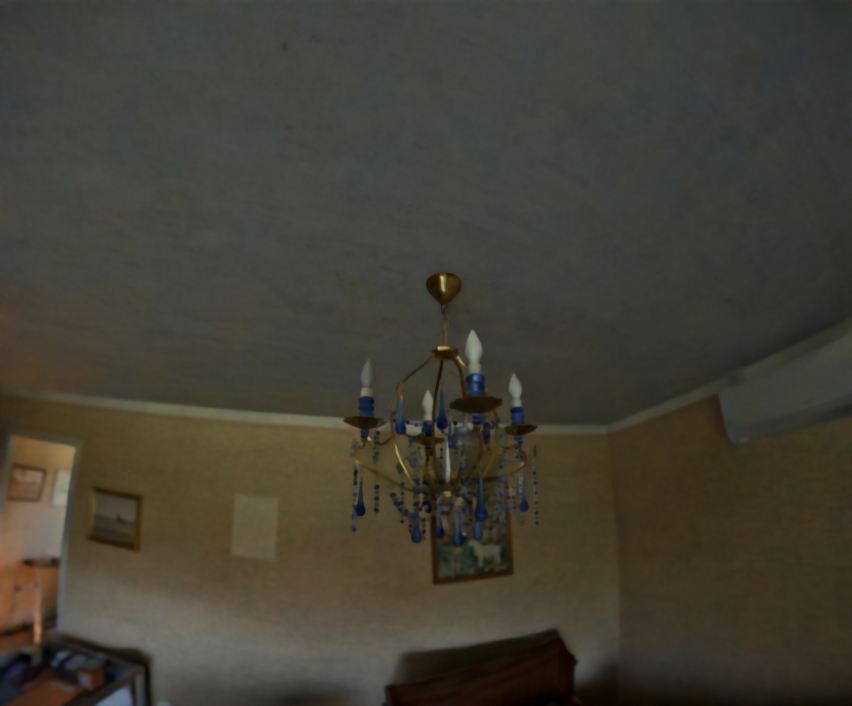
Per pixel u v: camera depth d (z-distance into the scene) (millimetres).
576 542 2186
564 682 1496
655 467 1974
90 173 402
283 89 360
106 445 1802
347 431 2203
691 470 1664
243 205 562
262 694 1469
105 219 515
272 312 953
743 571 1176
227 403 1938
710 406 1574
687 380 1539
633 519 2108
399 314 988
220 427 2042
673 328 1018
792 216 477
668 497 1816
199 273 745
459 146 473
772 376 1065
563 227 637
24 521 1940
